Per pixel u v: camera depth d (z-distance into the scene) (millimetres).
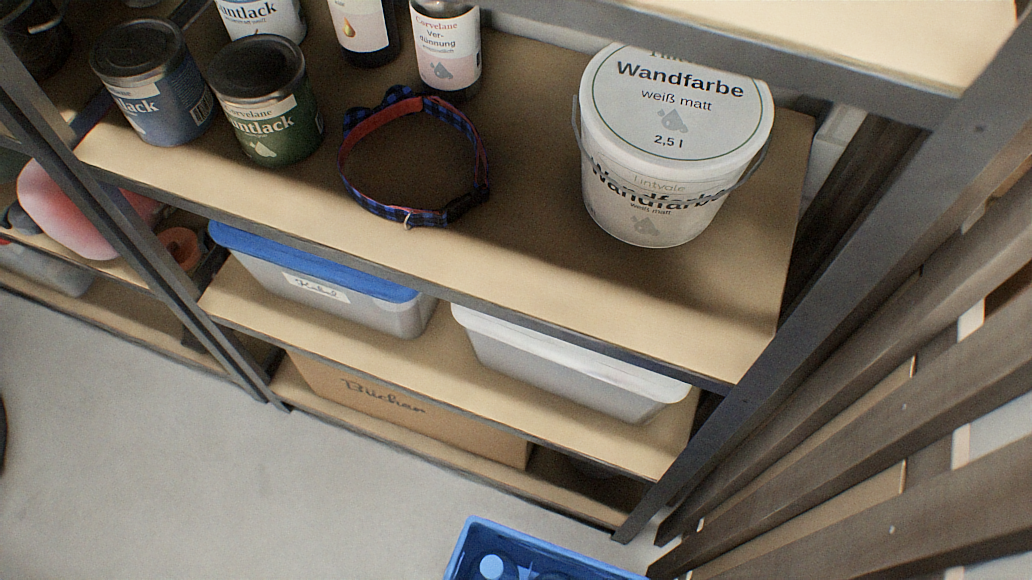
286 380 1514
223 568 1420
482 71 890
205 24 933
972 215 520
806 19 347
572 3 366
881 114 352
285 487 1511
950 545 356
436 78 817
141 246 971
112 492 1496
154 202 1134
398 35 924
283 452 1551
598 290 723
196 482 1512
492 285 724
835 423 657
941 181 369
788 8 351
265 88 712
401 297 948
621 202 688
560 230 761
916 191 381
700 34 353
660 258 744
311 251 770
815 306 507
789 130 845
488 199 775
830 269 466
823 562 518
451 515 1486
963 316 474
